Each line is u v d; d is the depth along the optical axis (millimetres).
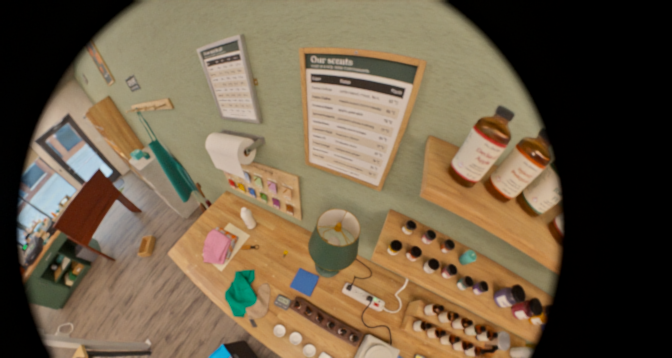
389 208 577
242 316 835
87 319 1620
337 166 567
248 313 838
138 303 1765
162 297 1802
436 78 225
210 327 1594
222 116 661
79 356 691
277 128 587
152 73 646
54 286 1524
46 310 1659
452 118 260
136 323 1619
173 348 1468
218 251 1028
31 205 1831
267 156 750
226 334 1549
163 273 1983
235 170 723
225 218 1212
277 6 249
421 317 638
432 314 585
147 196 2943
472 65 164
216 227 1154
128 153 1838
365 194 599
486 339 455
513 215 180
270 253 1028
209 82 528
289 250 1026
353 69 302
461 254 440
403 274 451
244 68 421
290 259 994
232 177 1086
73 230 1465
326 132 485
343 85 345
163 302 1766
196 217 2448
